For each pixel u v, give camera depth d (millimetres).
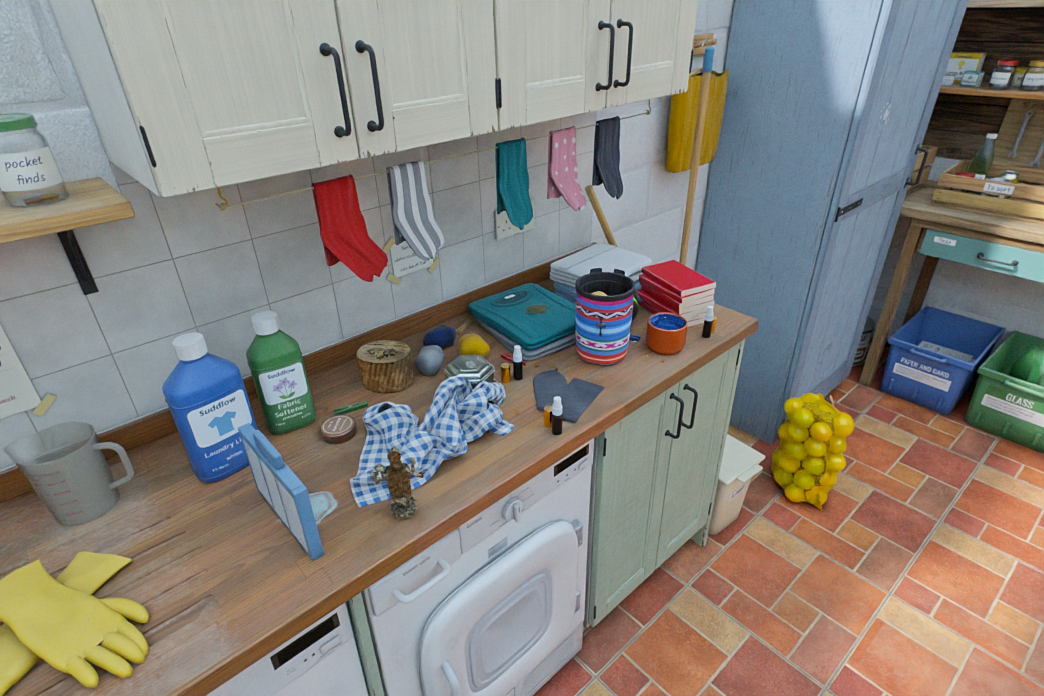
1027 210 2345
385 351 1406
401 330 1616
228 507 1118
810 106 2010
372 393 1418
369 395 1411
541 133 1708
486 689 1424
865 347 3084
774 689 1723
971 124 2703
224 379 1112
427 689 1274
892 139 2180
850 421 2128
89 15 789
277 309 1371
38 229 884
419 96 1079
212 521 1090
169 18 798
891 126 2125
